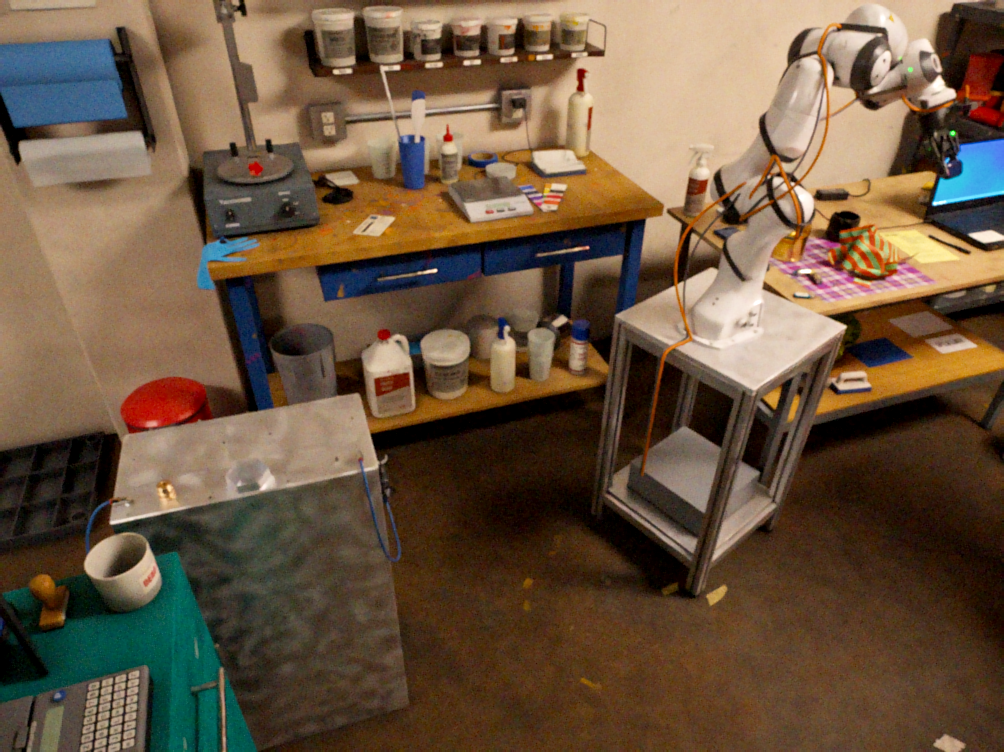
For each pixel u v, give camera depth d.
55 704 0.807
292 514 1.279
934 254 2.200
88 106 1.737
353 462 1.287
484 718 1.745
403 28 2.146
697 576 1.977
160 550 1.231
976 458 2.528
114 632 0.923
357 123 2.260
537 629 1.949
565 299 2.830
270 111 2.155
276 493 1.238
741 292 1.695
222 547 1.272
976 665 1.872
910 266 2.133
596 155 2.447
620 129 2.582
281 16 2.021
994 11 2.550
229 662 1.459
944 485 2.416
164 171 1.999
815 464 2.496
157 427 2.085
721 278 1.718
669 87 2.552
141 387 2.207
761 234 1.587
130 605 0.940
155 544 1.220
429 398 2.461
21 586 2.049
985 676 1.847
